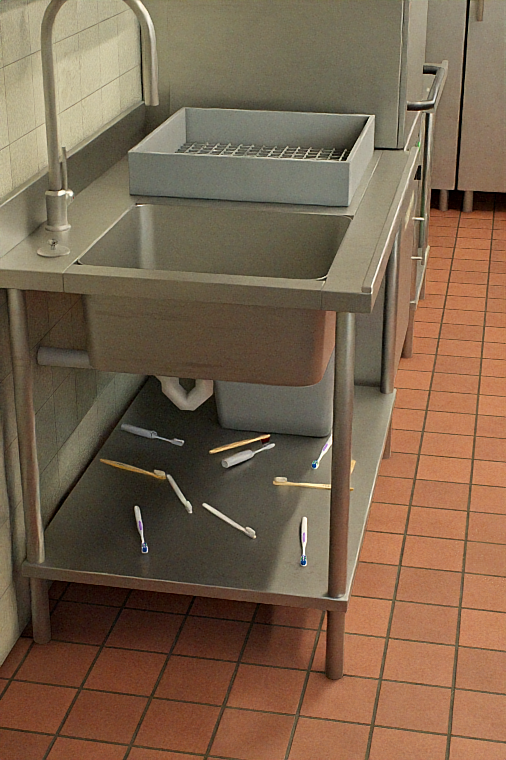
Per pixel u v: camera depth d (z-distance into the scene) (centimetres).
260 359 243.1
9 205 247.3
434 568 304.0
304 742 246.3
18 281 240.1
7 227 247.2
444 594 293.7
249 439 318.7
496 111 554.0
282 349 241.3
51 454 289.5
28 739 246.9
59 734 248.3
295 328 238.8
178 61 329.9
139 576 263.6
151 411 337.6
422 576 300.7
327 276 236.6
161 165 283.1
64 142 281.5
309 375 243.4
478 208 589.3
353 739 247.1
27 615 282.2
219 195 283.2
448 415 382.7
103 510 288.9
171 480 300.7
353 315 232.8
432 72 375.7
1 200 246.2
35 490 261.2
